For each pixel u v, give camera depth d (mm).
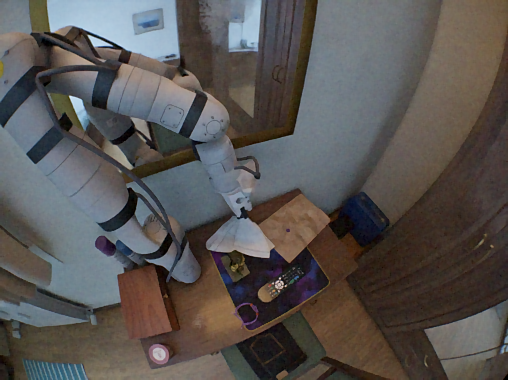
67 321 626
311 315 1079
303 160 737
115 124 294
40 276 274
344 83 522
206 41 268
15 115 82
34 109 100
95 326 843
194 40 258
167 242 338
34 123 106
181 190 542
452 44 399
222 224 731
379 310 896
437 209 505
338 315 1062
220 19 246
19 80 68
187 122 245
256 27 281
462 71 429
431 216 540
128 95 183
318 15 314
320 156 780
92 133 276
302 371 544
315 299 543
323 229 730
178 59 271
